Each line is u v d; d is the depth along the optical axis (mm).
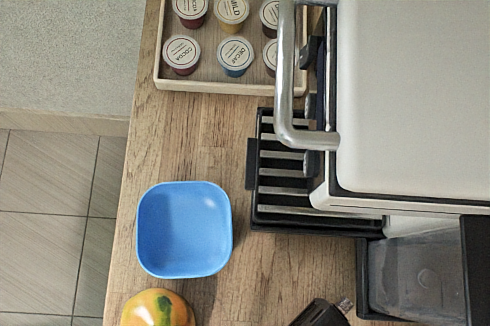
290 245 485
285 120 228
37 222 1365
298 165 489
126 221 483
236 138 515
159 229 476
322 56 278
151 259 460
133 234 480
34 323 1288
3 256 1333
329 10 279
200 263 467
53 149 1428
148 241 464
